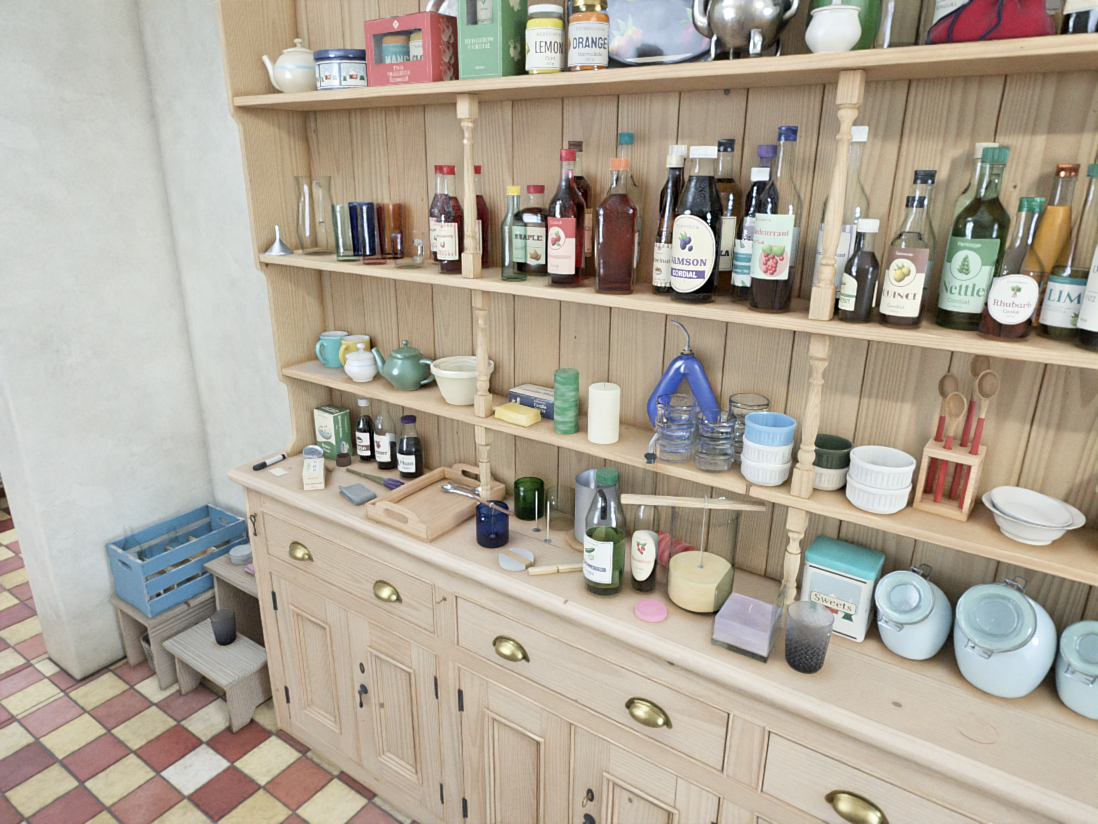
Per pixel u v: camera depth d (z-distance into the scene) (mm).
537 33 1330
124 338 2532
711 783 1415
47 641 2706
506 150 1668
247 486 2070
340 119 1945
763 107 1324
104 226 2410
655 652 1371
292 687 2296
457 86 1435
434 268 1732
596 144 1534
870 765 1208
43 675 2669
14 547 3542
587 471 1723
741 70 1123
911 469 1223
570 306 1681
